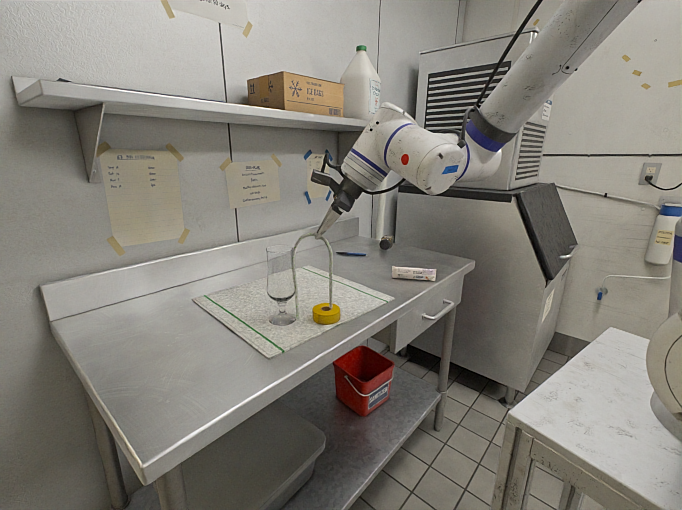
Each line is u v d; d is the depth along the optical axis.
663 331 0.332
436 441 1.579
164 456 0.495
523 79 0.568
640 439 0.481
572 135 1.984
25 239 0.814
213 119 1.010
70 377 0.942
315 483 1.134
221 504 0.916
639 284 1.929
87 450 1.014
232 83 1.120
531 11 0.533
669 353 0.330
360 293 1.038
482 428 1.657
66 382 0.938
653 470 0.435
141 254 1.015
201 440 0.538
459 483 1.382
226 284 1.111
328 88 1.119
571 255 1.643
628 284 1.961
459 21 2.173
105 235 0.935
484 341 1.767
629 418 0.518
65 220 0.863
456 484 1.378
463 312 1.810
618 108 1.829
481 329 1.763
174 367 0.685
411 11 1.772
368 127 0.712
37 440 0.916
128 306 0.950
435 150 0.592
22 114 0.769
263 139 1.252
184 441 0.516
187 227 1.103
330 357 0.756
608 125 1.870
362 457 1.231
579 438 0.481
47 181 0.823
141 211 0.987
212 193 1.144
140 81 0.925
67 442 0.970
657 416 0.519
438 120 1.775
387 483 1.378
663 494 0.405
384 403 1.494
